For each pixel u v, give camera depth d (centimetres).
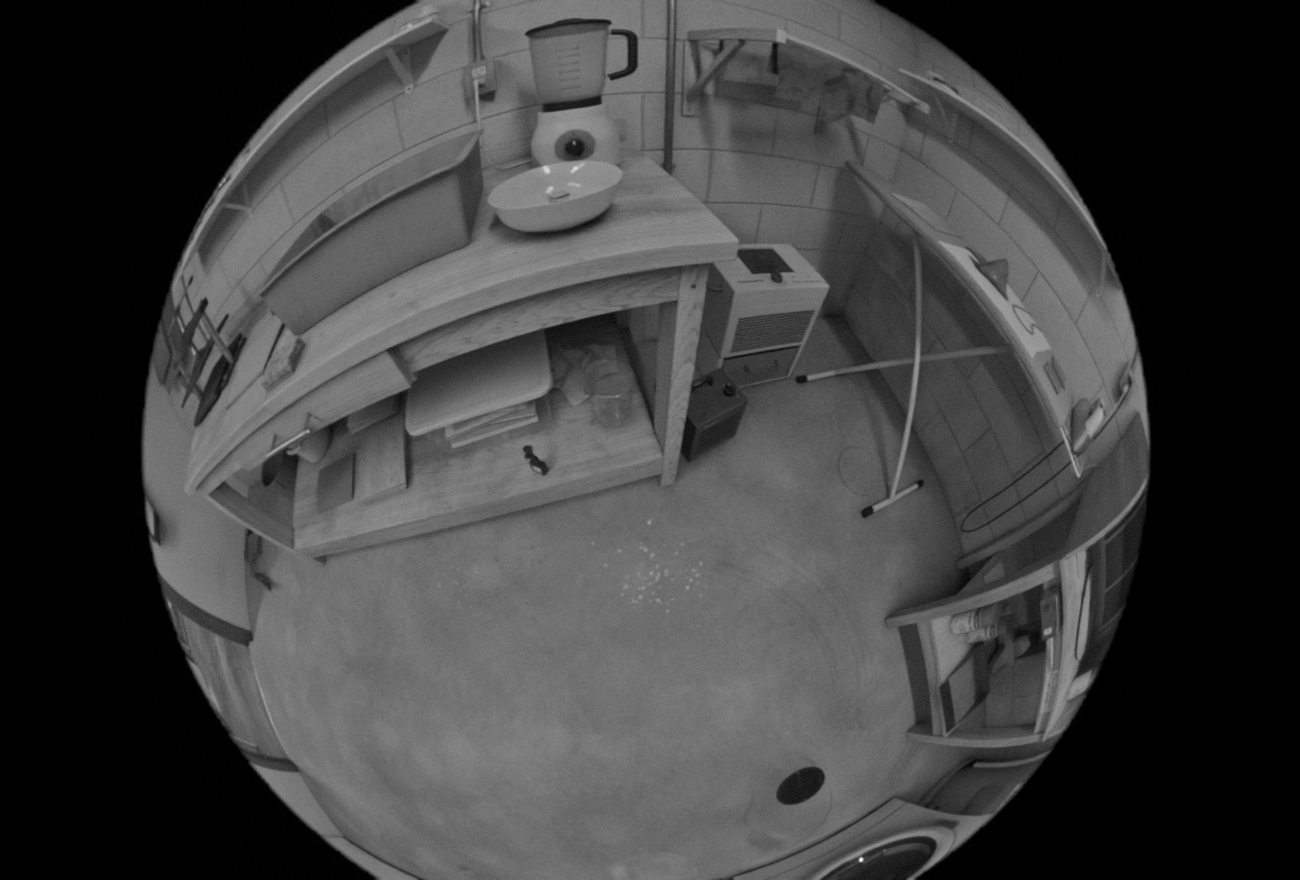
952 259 48.4
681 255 42.4
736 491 118.4
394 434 98.6
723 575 106.3
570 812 67.0
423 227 36.2
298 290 30.8
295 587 92.8
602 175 43.2
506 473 97.1
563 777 74.5
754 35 23.8
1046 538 55.0
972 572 97.4
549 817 64.9
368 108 27.6
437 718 80.0
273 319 44.0
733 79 48.0
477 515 98.5
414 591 100.5
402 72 21.7
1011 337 39.4
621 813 67.9
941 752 61.0
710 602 102.6
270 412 33.9
